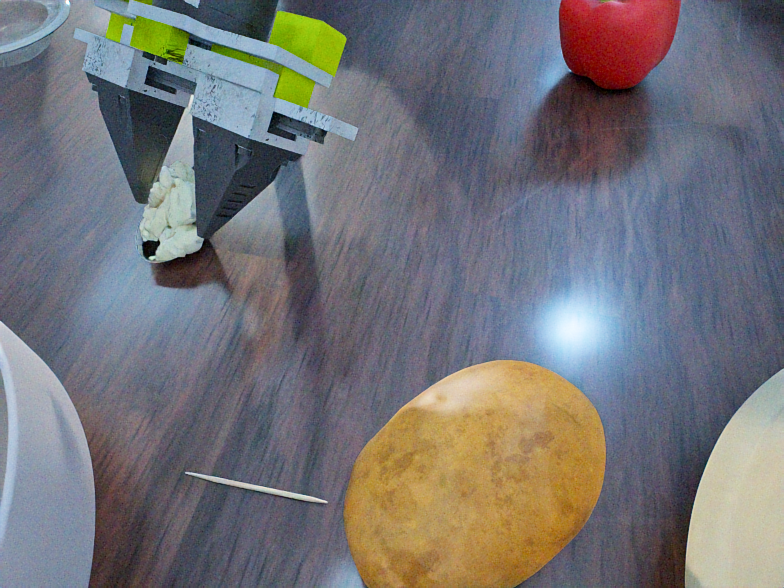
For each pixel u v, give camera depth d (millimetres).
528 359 274
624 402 259
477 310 293
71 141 389
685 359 272
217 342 284
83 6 513
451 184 353
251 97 244
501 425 182
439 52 451
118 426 257
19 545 156
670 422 252
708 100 402
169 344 284
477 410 188
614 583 213
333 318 292
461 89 418
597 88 415
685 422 252
